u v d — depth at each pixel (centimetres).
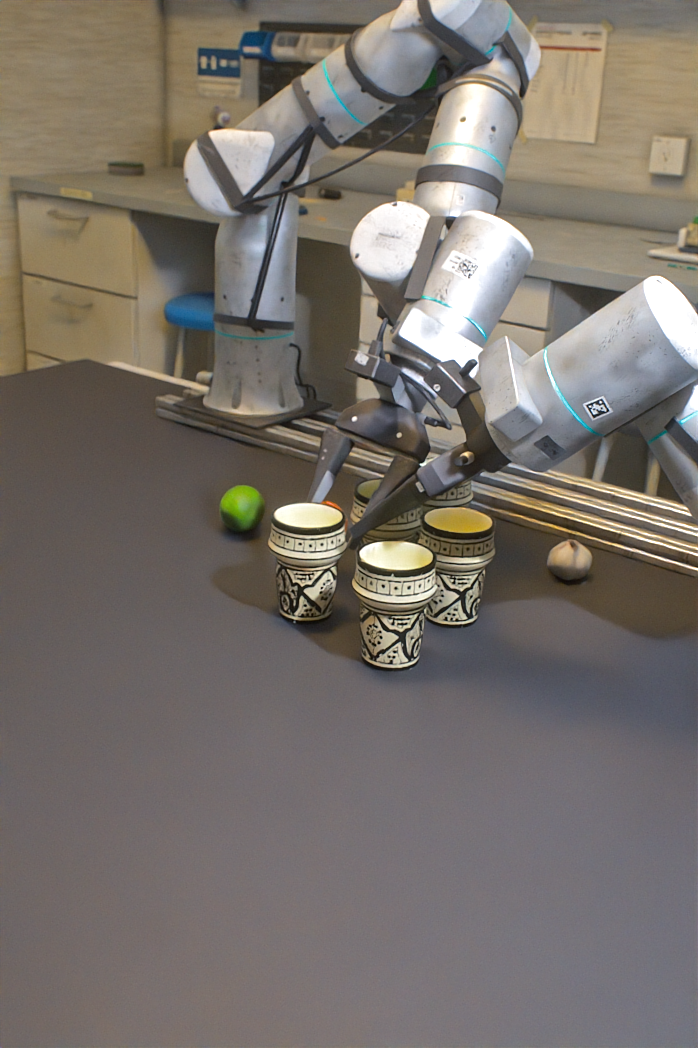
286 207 180.7
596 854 94.0
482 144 148.3
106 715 110.2
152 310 340.6
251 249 179.1
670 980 81.5
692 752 108.5
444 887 89.6
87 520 154.1
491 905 87.9
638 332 103.0
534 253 256.5
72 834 93.6
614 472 300.1
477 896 88.8
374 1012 77.7
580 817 98.5
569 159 310.0
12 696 112.6
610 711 114.7
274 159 167.6
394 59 156.7
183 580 138.3
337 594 136.5
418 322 127.0
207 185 170.7
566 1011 78.5
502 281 131.2
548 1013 78.2
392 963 81.9
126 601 132.5
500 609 134.7
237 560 144.2
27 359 371.8
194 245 346.6
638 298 103.8
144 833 94.1
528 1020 77.6
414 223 134.7
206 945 82.8
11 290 367.5
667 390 105.6
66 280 349.9
